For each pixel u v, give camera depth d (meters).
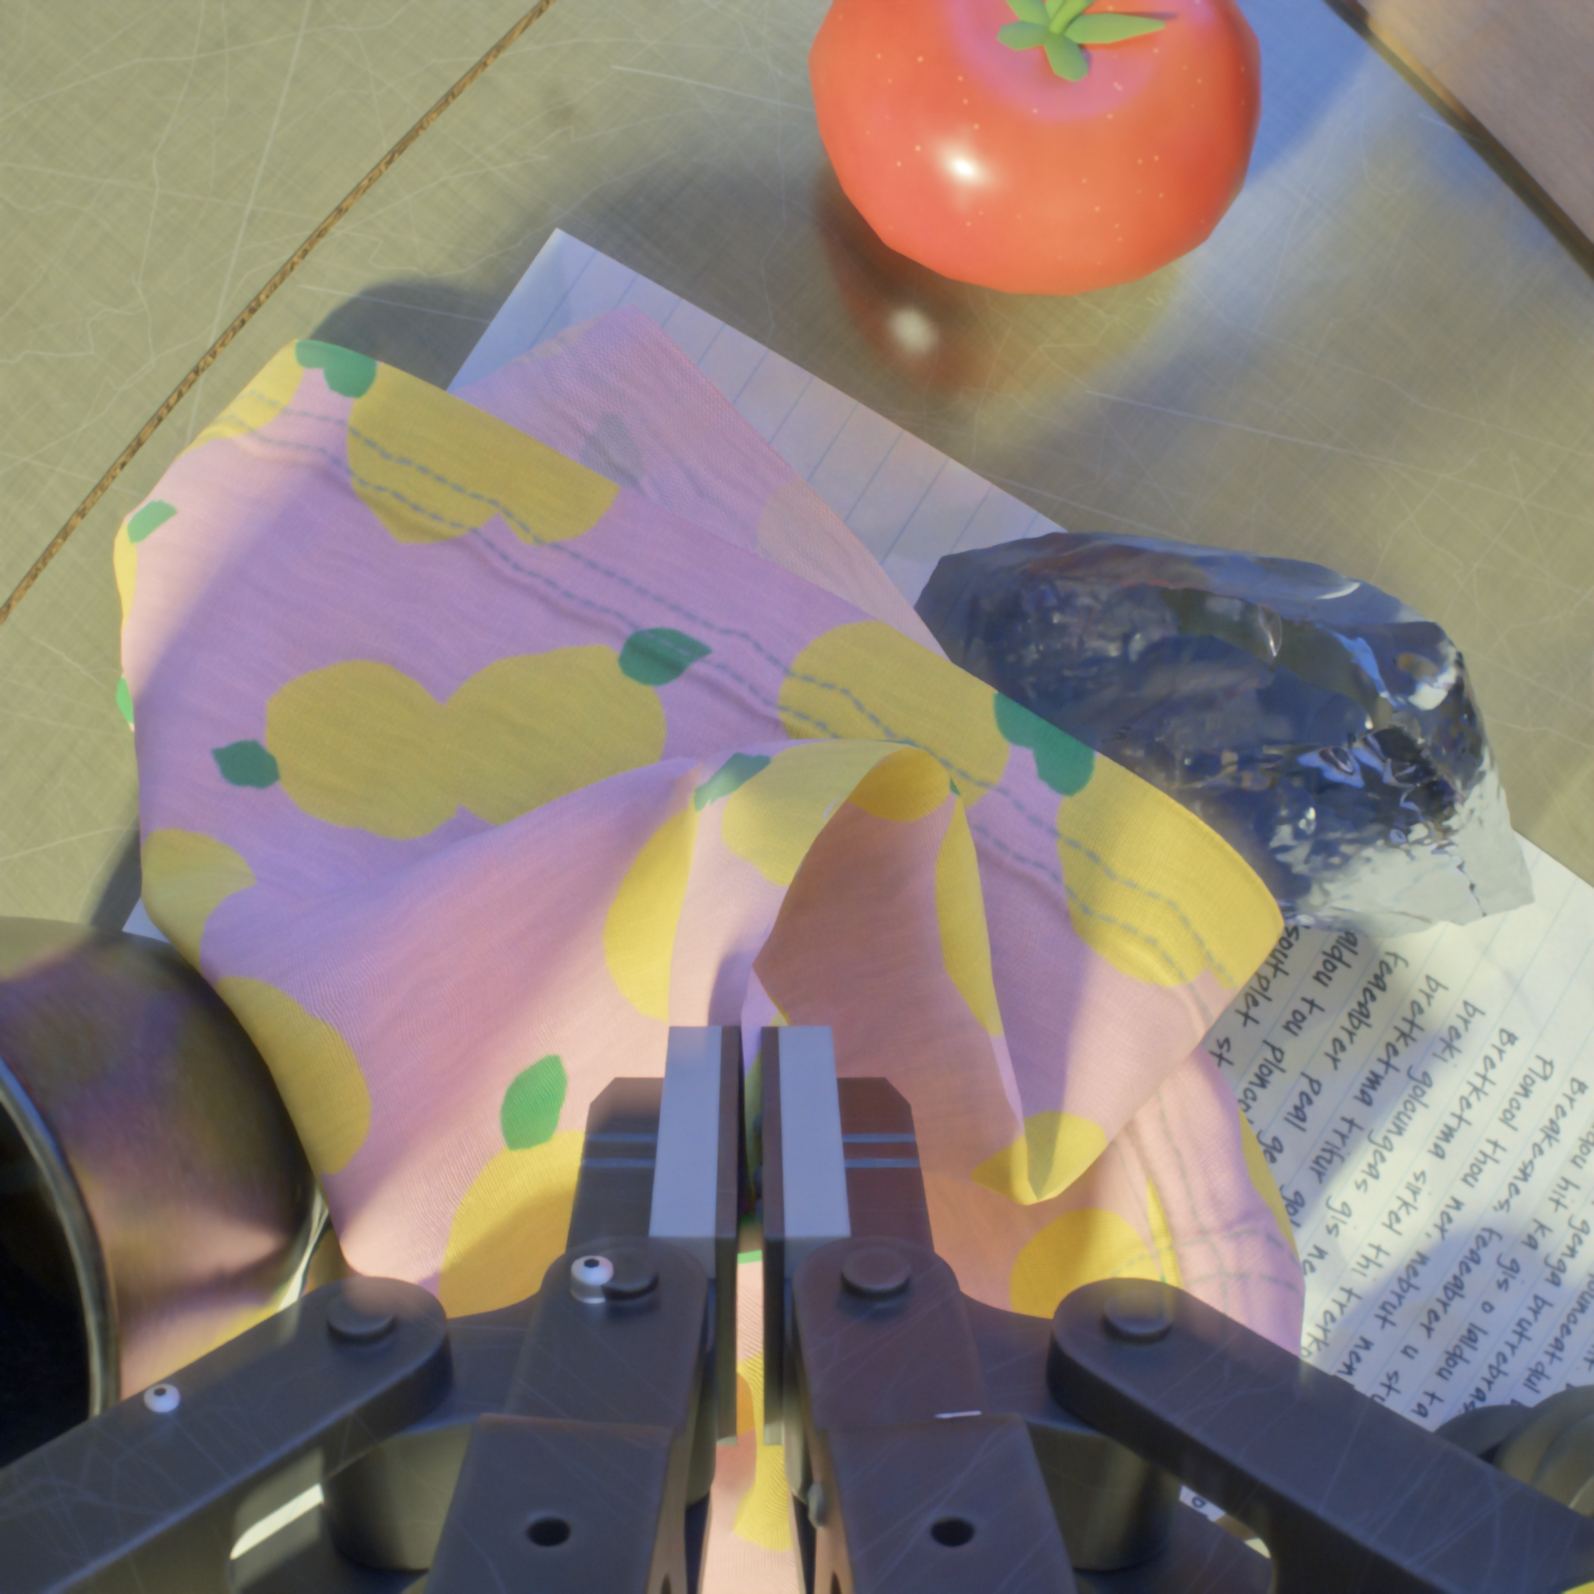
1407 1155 0.235
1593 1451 0.191
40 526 0.240
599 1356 0.106
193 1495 0.090
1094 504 0.237
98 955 0.178
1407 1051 0.235
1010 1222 0.224
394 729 0.223
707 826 0.179
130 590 0.219
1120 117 0.190
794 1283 0.114
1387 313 0.236
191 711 0.213
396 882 0.198
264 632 0.217
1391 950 0.235
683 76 0.238
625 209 0.238
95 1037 0.156
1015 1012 0.200
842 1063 0.201
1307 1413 0.100
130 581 0.219
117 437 0.240
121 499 0.240
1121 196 0.195
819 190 0.238
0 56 0.241
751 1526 0.158
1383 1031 0.235
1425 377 0.236
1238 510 0.236
